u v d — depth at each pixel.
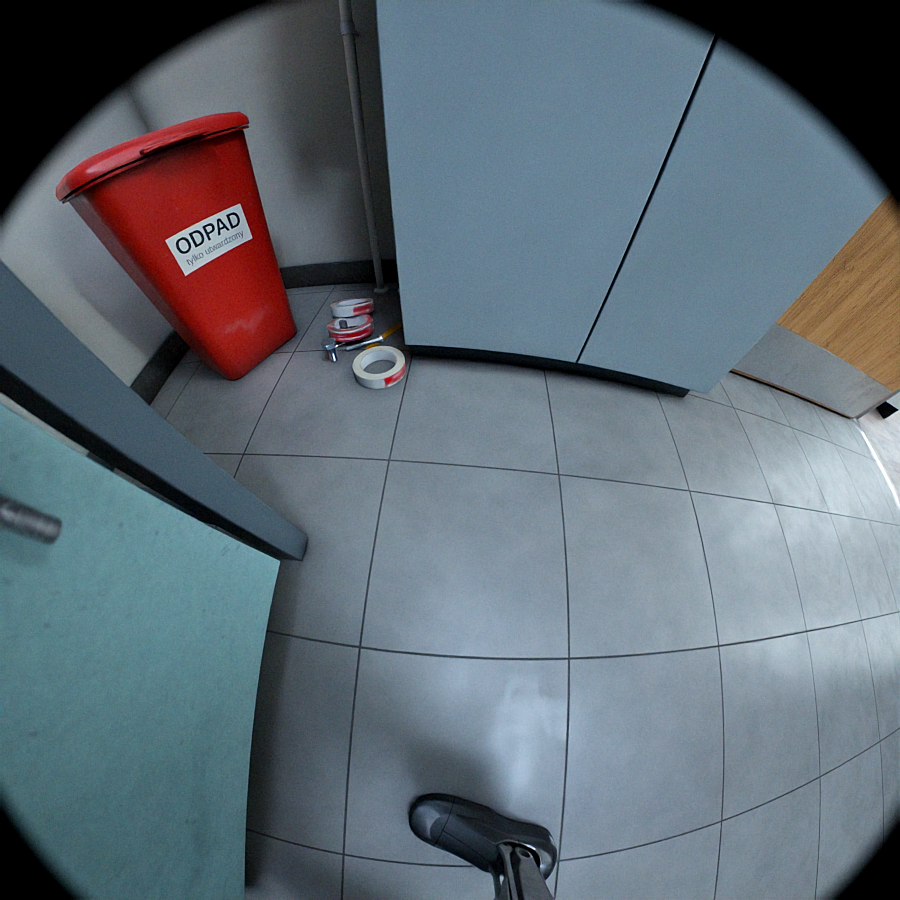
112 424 0.116
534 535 0.440
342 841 0.259
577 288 0.376
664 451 0.523
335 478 0.463
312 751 0.305
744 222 0.220
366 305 0.599
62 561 0.085
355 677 0.350
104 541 0.110
